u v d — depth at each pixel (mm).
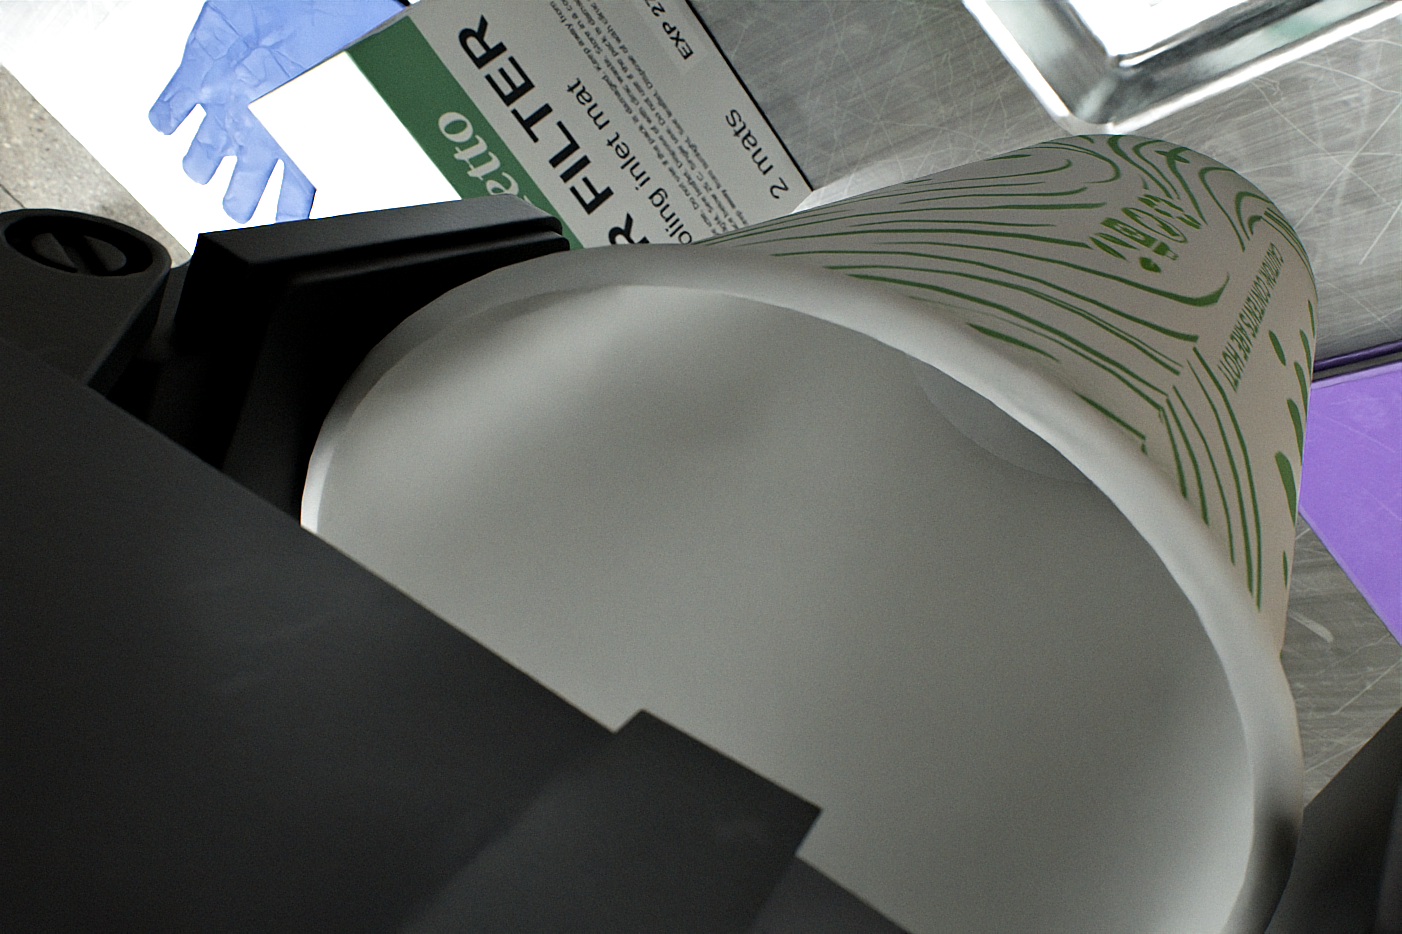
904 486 191
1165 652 150
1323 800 110
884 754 153
